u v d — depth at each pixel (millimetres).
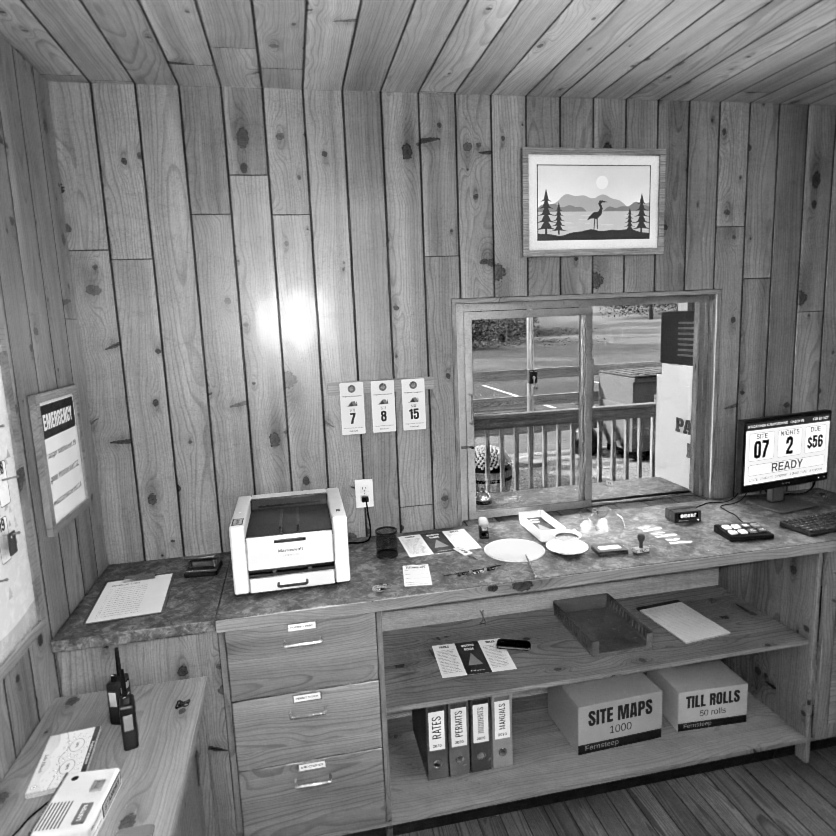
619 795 2223
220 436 2247
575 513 2585
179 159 2085
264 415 2267
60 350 1924
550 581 1969
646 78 2162
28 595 1557
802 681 2324
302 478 2330
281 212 2175
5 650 1422
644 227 2441
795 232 2595
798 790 2212
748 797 2189
